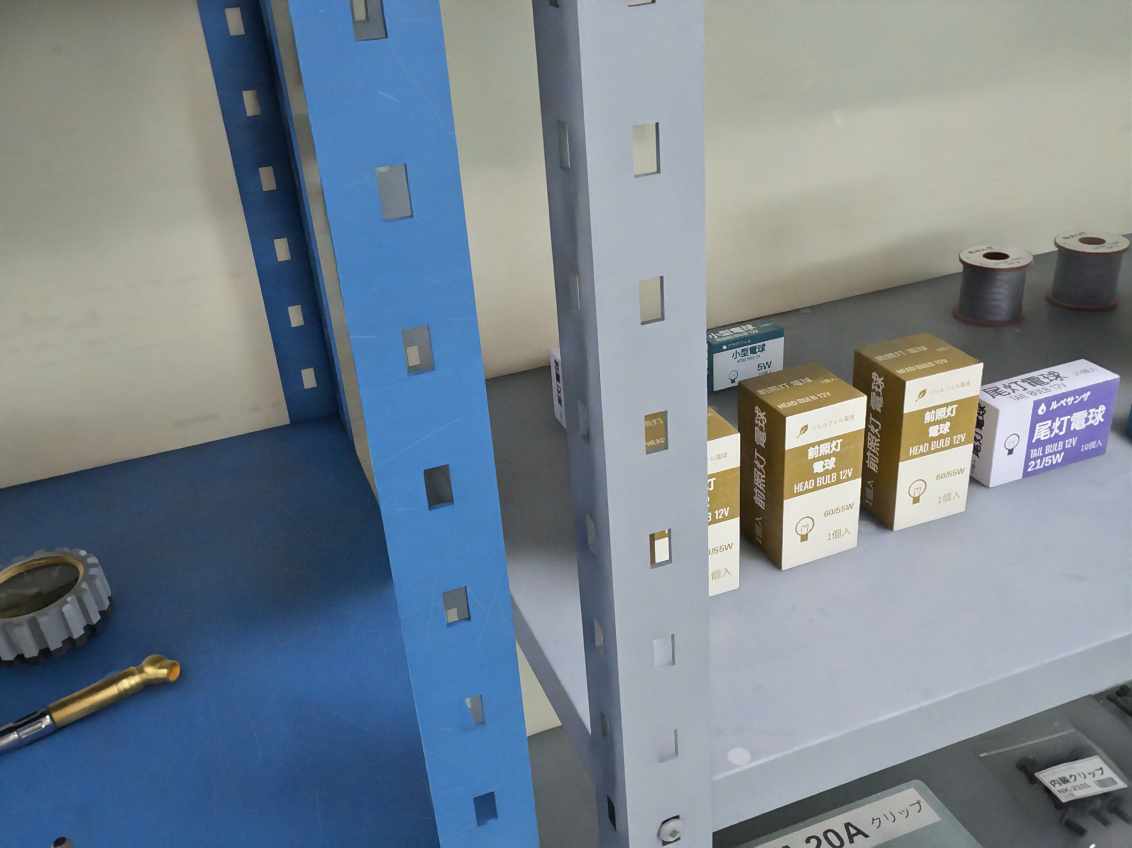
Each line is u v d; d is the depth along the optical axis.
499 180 0.794
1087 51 0.933
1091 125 0.969
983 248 0.890
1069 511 0.640
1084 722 1.004
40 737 0.534
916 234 0.951
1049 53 0.920
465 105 0.762
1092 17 0.920
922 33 0.868
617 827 0.485
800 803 0.943
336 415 0.819
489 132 0.776
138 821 0.482
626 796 0.458
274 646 0.582
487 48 0.750
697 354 0.375
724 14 0.802
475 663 0.399
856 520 0.613
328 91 0.295
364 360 0.332
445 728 0.407
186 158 0.711
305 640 0.585
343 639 0.583
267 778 0.498
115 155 0.696
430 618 0.383
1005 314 0.871
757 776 0.489
